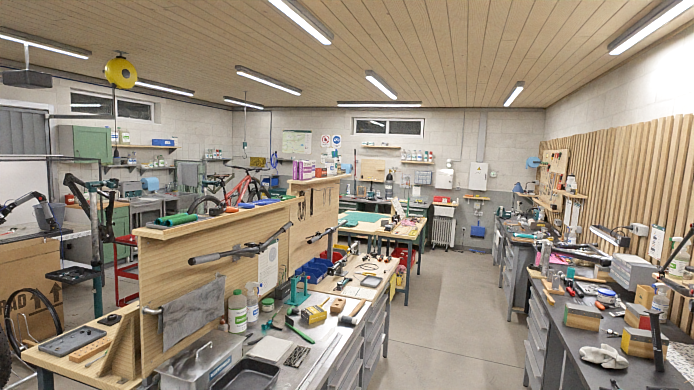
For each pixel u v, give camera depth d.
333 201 2.977
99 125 5.123
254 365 1.390
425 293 4.507
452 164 6.539
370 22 2.401
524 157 6.133
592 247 2.982
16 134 4.161
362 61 3.455
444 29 2.469
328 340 1.650
